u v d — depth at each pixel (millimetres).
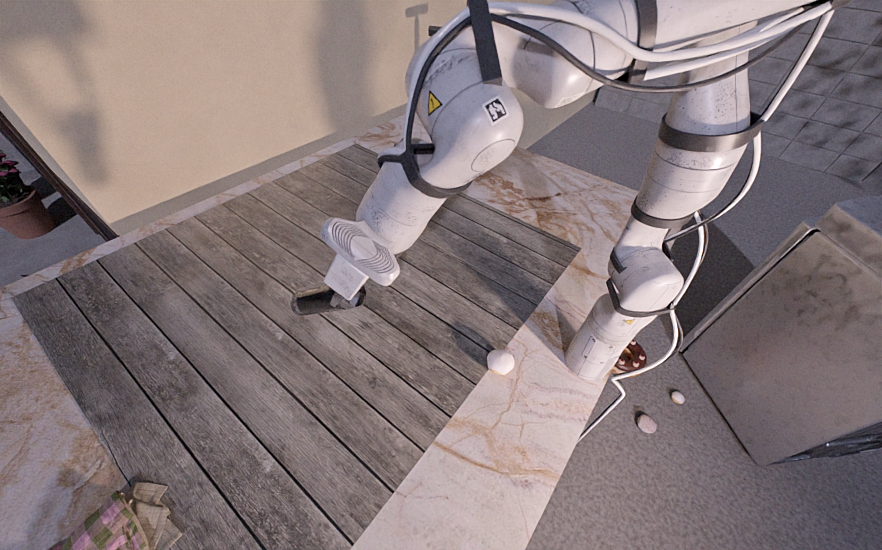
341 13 1325
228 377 730
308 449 642
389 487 607
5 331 779
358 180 1267
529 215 1178
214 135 1182
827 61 3032
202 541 544
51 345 759
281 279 923
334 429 669
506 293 929
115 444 632
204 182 1229
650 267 546
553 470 642
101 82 910
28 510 562
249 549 541
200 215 1086
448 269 980
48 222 2283
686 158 401
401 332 828
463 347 808
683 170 410
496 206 1204
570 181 1342
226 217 1086
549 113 3494
